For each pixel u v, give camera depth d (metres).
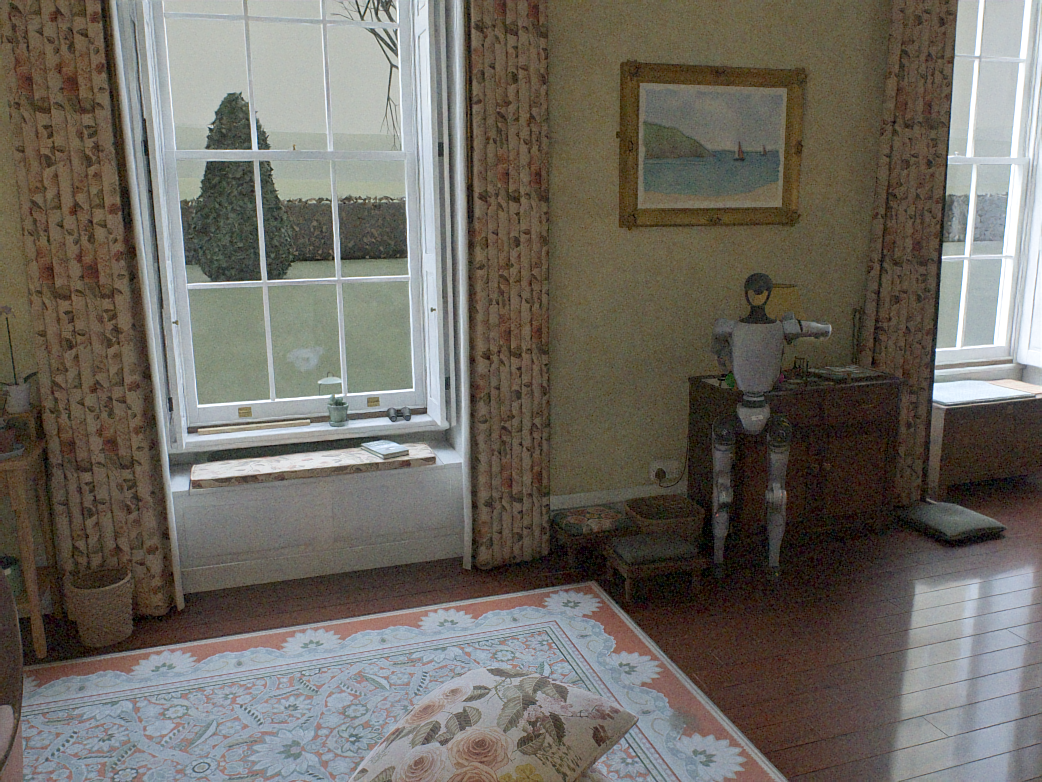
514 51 3.459
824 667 3.007
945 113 4.141
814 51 4.072
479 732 1.273
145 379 3.321
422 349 4.183
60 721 2.726
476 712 1.315
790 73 3.995
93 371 3.212
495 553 3.856
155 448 3.386
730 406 3.844
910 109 4.092
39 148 3.024
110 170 3.081
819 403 3.931
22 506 3.001
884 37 4.174
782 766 2.479
